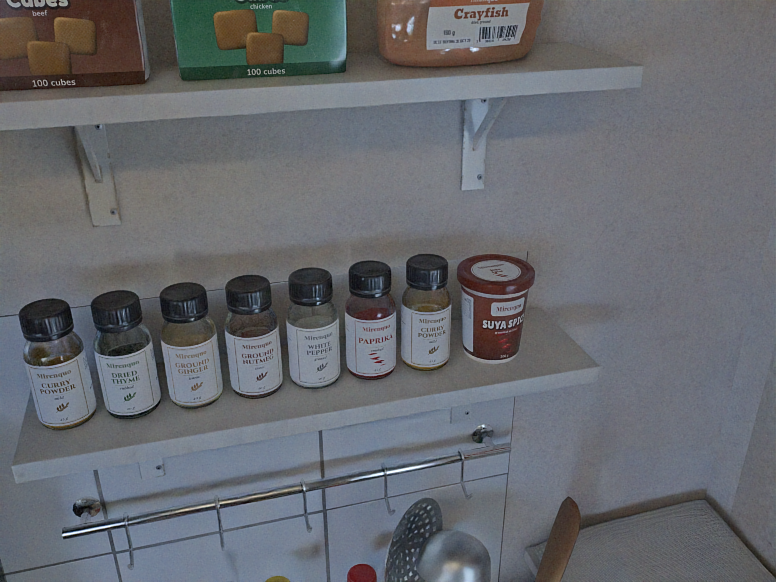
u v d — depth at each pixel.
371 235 0.732
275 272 0.720
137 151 0.636
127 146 0.632
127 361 0.613
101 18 0.498
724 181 0.824
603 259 0.823
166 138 0.638
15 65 0.499
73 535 0.736
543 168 0.753
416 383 0.689
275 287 0.725
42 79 0.506
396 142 0.697
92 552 0.799
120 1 0.496
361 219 0.721
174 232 0.675
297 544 0.877
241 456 0.800
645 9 0.710
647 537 0.963
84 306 0.680
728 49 0.753
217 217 0.680
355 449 0.839
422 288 0.670
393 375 0.701
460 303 0.794
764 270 0.889
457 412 0.850
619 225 0.810
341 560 0.907
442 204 0.739
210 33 0.524
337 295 0.748
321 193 0.698
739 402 0.961
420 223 0.741
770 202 0.855
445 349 0.703
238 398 0.668
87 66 0.509
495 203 0.755
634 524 0.979
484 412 0.869
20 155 0.611
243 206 0.683
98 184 0.632
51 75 0.507
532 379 0.698
